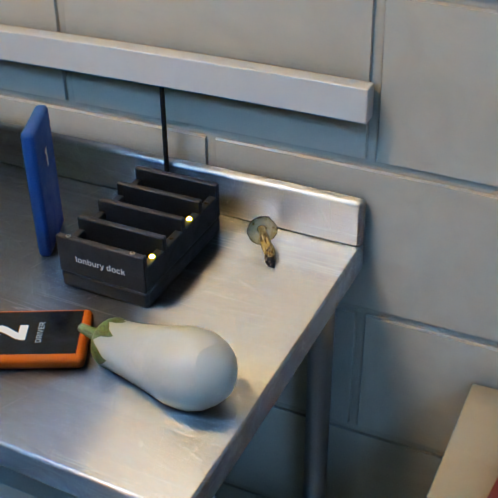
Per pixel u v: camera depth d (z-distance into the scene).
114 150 1.127
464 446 0.991
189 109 1.063
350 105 0.939
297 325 0.923
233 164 1.076
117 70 1.050
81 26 1.069
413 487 1.223
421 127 0.941
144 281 0.930
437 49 0.888
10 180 1.190
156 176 1.066
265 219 1.037
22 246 1.056
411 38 0.894
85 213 1.115
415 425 1.162
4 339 0.885
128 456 0.776
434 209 0.985
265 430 1.296
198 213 1.012
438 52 0.889
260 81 0.972
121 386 0.851
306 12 0.931
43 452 0.780
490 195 0.948
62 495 1.156
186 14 0.996
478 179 0.942
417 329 1.082
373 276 1.069
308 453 1.197
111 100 1.108
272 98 0.977
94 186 1.171
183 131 1.087
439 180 0.968
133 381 0.822
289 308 0.947
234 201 1.081
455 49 0.880
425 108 0.928
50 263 1.025
